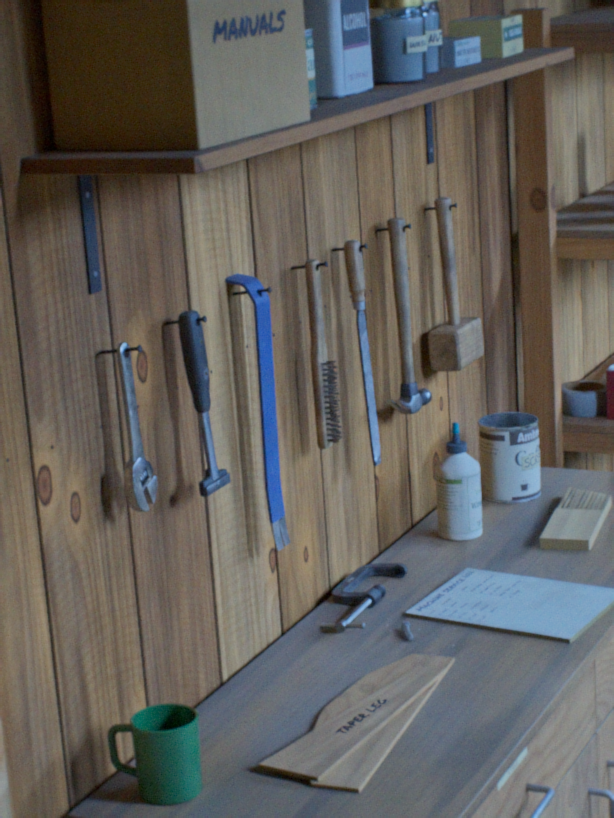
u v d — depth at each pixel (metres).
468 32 2.912
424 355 3.093
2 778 2.009
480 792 2.120
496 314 3.402
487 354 3.370
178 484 2.358
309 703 2.389
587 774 2.582
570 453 3.861
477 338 3.111
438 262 3.127
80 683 2.173
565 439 3.534
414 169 3.008
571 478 3.251
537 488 3.153
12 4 1.973
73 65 2.003
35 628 2.080
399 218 2.864
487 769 2.172
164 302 2.301
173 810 2.124
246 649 2.558
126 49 1.966
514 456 3.113
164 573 2.339
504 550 2.909
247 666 2.523
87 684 2.187
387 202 2.916
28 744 2.080
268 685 2.455
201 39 1.944
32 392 2.049
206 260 2.392
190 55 1.931
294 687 2.443
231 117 2.010
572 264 3.801
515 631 2.566
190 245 2.352
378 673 2.454
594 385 3.627
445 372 3.185
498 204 3.379
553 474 3.281
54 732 2.128
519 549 2.909
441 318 3.154
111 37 1.971
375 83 2.608
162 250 2.289
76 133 2.025
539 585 2.727
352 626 2.603
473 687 2.404
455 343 3.036
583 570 2.798
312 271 2.594
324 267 2.718
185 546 2.384
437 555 2.907
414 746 2.245
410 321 2.901
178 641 2.381
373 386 2.906
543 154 3.361
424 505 3.131
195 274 2.368
